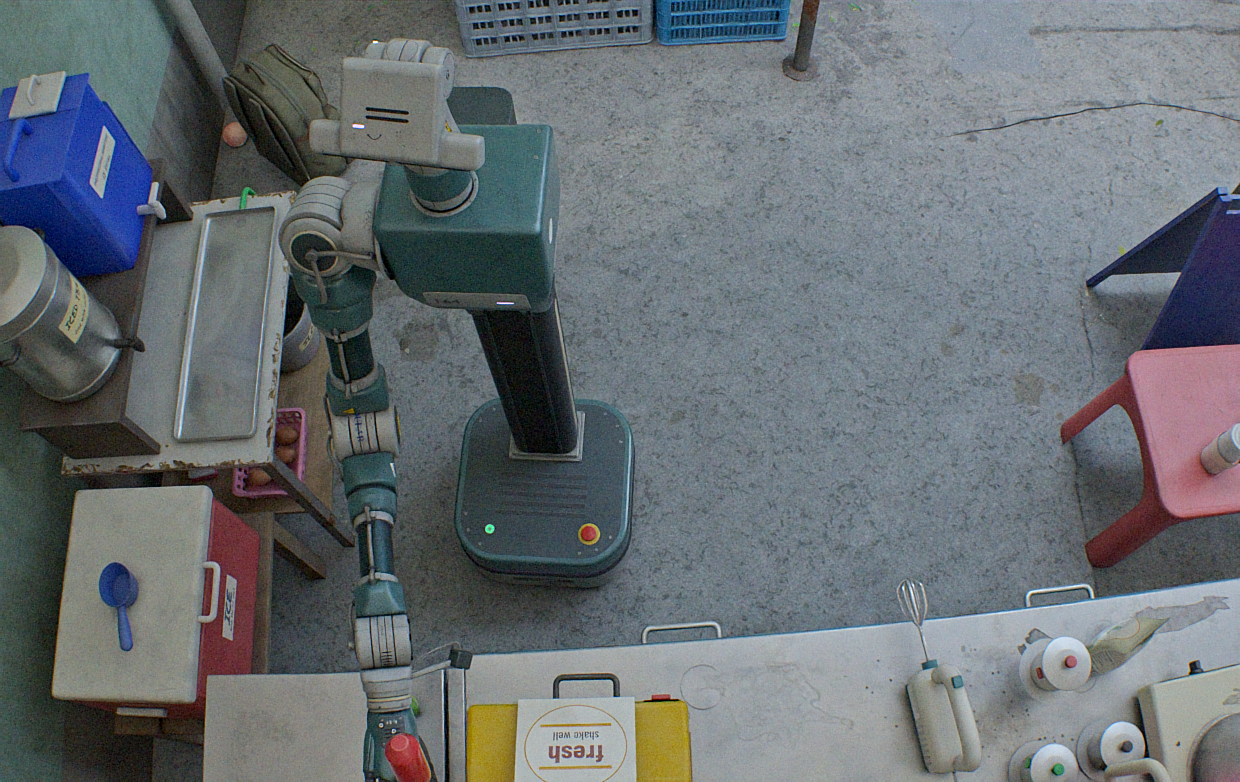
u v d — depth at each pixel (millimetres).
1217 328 2263
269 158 2848
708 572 2356
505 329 1670
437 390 2573
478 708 1074
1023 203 2741
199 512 1734
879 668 1418
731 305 2639
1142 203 2733
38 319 1458
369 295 1263
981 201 2747
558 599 2344
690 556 2374
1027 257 2669
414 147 921
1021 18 3033
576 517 2171
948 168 2796
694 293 2657
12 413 1771
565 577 2217
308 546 2417
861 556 2355
